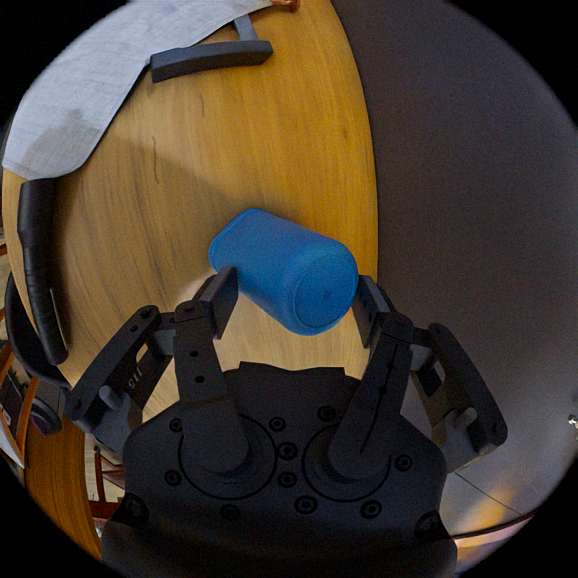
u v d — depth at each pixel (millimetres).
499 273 131
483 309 157
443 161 142
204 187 139
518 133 54
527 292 104
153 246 135
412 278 234
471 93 70
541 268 85
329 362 296
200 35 63
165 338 75
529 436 79
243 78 111
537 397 85
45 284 76
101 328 127
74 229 93
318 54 122
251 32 75
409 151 169
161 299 151
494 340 148
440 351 63
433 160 151
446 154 135
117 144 89
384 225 244
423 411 267
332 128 170
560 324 67
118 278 126
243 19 61
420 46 68
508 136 66
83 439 674
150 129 98
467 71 53
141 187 114
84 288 111
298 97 141
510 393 125
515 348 122
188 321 71
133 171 106
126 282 131
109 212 107
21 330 155
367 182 217
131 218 118
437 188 163
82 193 88
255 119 135
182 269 153
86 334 119
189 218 142
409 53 86
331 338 277
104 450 1064
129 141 94
